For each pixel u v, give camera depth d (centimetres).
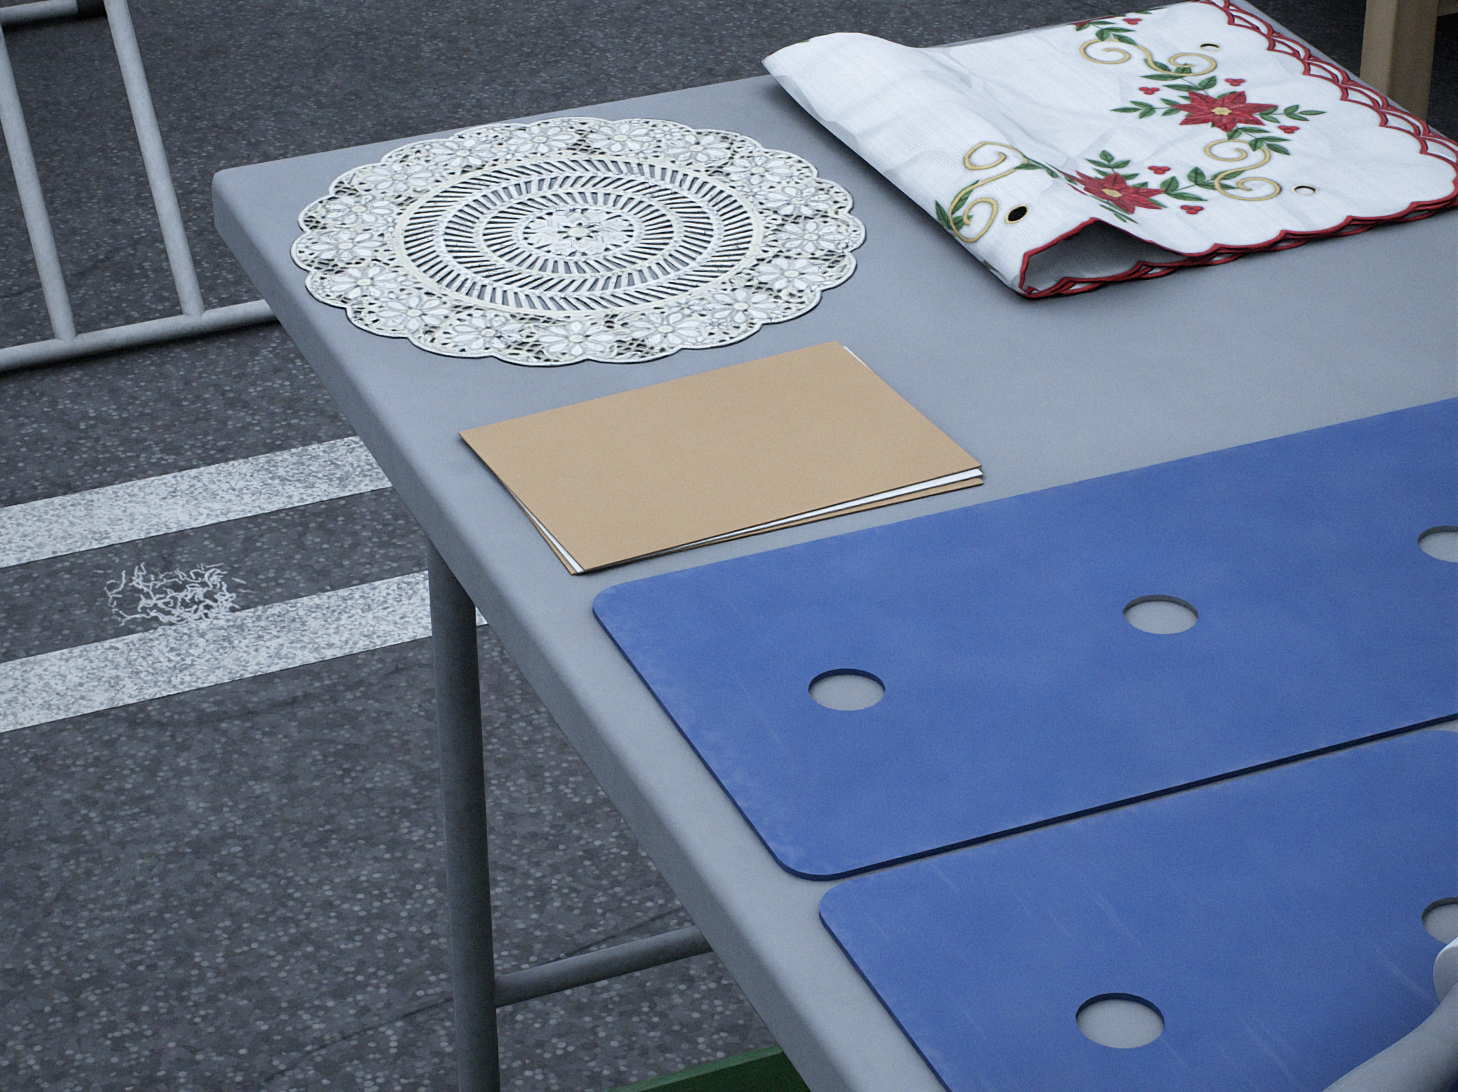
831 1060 124.3
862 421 162.9
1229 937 128.7
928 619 147.9
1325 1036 123.7
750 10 403.1
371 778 269.1
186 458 312.7
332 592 292.6
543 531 154.7
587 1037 241.7
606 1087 237.0
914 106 186.4
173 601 291.7
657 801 137.6
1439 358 168.7
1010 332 171.4
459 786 197.7
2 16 398.1
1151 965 127.3
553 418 163.3
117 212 357.3
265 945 250.9
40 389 324.2
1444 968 121.6
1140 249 178.2
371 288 175.7
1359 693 142.8
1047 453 160.9
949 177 180.6
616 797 141.9
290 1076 238.2
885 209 183.6
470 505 157.1
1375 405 164.7
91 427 317.8
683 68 388.5
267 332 333.9
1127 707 142.0
